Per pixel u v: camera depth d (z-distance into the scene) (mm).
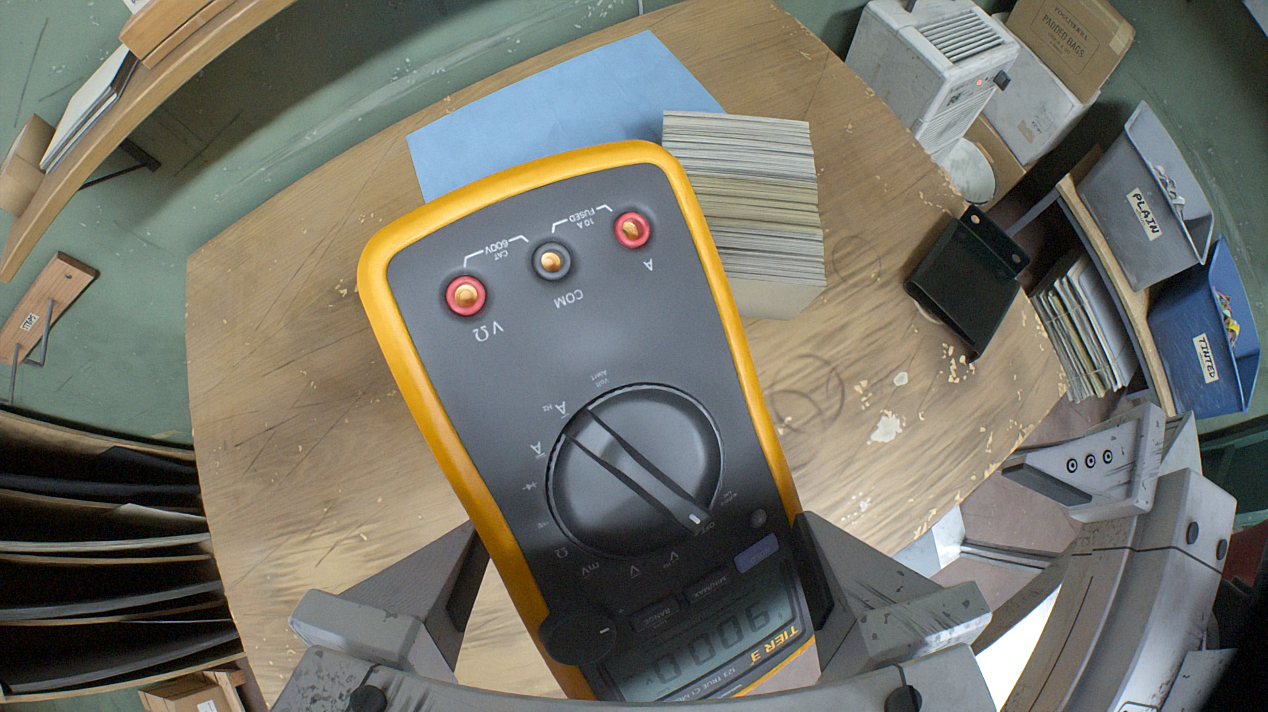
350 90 558
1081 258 823
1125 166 520
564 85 574
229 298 563
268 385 494
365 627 69
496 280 96
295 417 471
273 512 430
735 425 102
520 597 90
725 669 96
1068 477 58
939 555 777
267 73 473
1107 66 506
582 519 96
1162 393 453
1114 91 614
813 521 94
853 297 400
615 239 102
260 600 388
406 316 92
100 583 954
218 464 466
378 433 445
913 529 302
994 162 1068
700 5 597
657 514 99
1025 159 930
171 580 1213
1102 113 700
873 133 462
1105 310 734
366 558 394
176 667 732
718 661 97
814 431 364
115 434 1019
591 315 99
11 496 559
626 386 97
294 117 550
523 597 89
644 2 615
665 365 100
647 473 90
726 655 97
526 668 327
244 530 426
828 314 400
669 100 532
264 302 544
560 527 91
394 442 438
